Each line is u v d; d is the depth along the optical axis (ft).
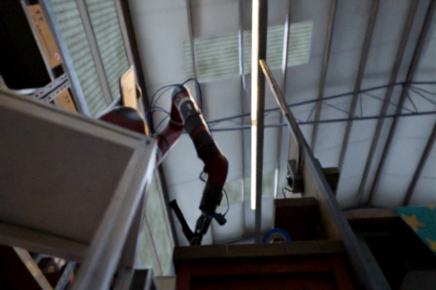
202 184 21.811
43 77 5.692
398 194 26.225
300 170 3.983
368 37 18.266
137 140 1.794
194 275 2.522
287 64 18.508
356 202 27.474
